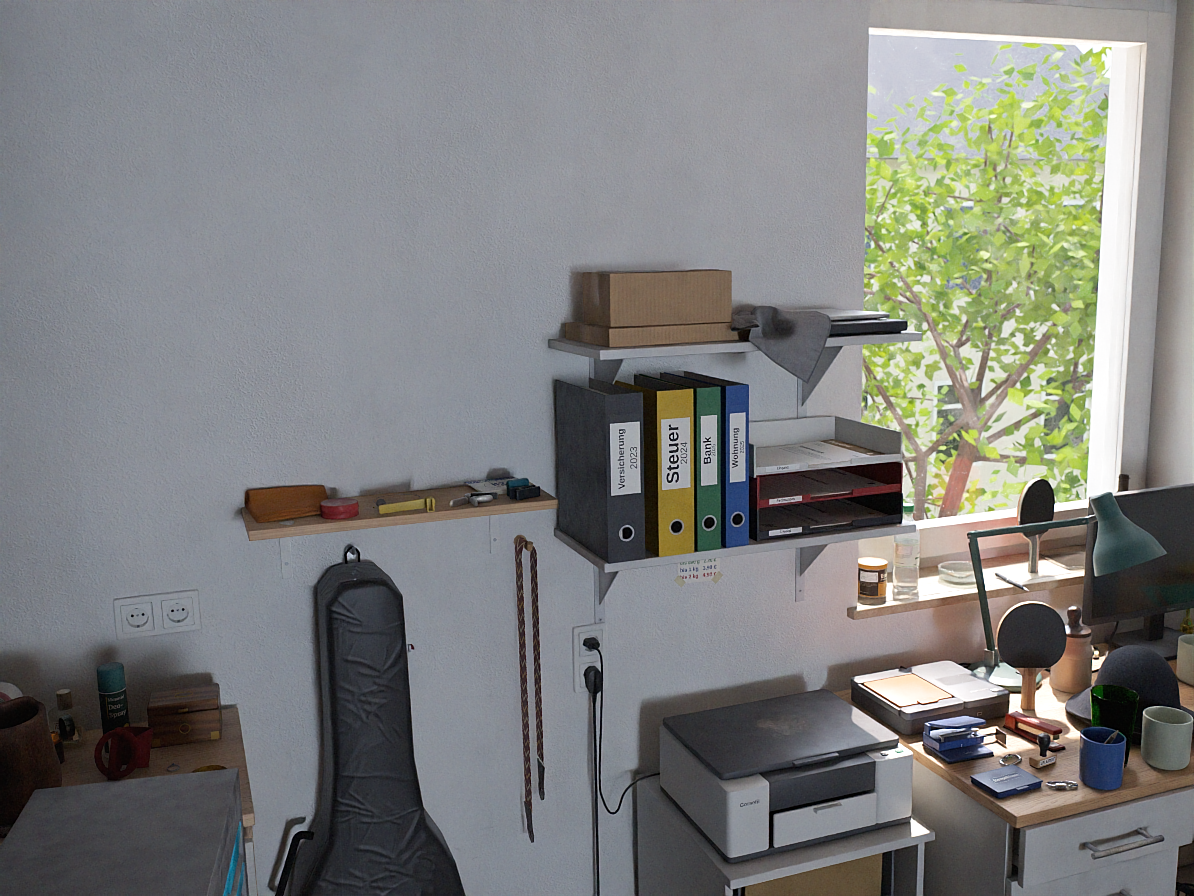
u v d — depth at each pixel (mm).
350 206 2123
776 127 2412
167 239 2019
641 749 2535
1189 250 3020
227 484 2123
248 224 2064
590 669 2433
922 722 2395
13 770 1681
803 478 2452
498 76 2184
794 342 2152
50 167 1935
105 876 1276
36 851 1333
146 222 2003
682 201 2362
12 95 1898
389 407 2210
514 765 2429
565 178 2264
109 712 1947
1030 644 2493
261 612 2184
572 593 2413
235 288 2073
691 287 2145
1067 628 2612
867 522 2315
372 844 2168
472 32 2153
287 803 2262
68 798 1462
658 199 2342
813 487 2360
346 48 2076
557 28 2210
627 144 2299
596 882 2548
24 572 2022
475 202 2206
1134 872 2216
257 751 2224
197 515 2113
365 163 2121
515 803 2444
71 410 2007
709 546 2172
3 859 1317
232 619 2166
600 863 2544
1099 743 2128
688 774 2273
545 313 2293
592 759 2494
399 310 2187
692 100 2334
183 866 1294
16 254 1938
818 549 2521
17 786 1681
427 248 2187
